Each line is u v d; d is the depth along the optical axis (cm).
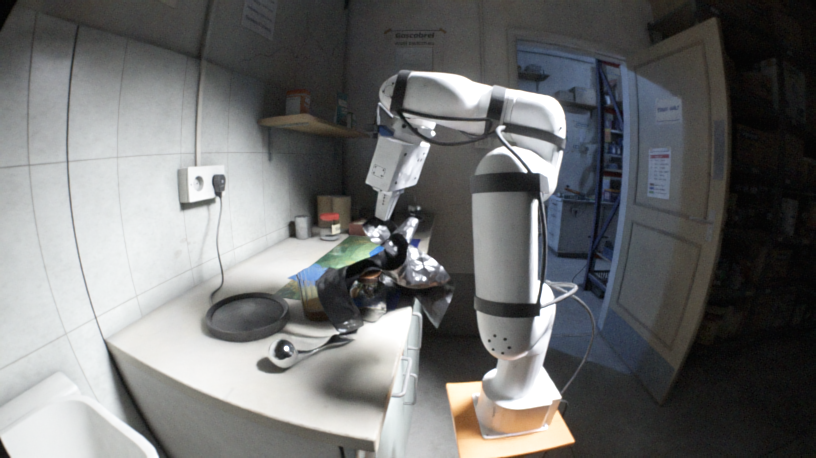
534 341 35.2
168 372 33.4
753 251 122.8
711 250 91.6
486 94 40.8
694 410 95.7
